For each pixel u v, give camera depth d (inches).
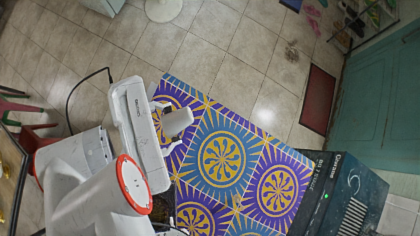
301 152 35.94
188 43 61.50
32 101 59.37
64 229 7.15
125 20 62.40
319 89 60.02
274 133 58.85
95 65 60.73
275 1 63.56
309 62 61.33
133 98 12.71
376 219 21.28
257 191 23.59
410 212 19.70
